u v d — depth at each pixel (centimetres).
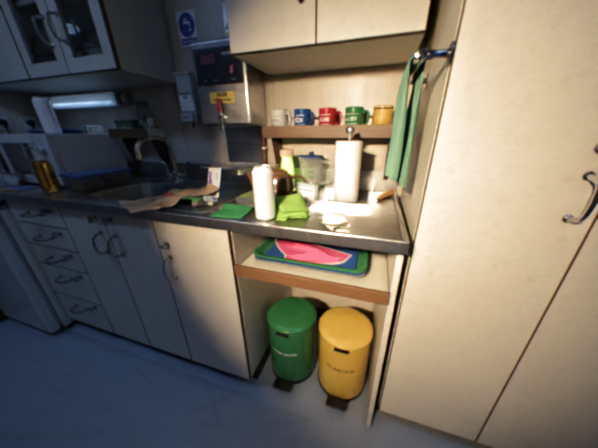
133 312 116.2
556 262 54.9
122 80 114.7
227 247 79.0
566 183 48.8
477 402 77.8
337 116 104.2
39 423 98.1
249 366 104.7
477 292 63.5
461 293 65.0
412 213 71.3
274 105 111.1
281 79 105.6
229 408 103.0
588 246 51.8
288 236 66.2
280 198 81.2
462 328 69.1
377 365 80.9
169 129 134.7
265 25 71.9
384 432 94.5
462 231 58.8
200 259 85.6
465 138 51.2
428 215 59.8
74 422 98.3
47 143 111.1
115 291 113.8
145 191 133.4
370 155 106.2
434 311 69.8
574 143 46.1
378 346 83.0
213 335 101.9
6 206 114.3
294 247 93.4
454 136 51.7
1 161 129.7
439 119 52.2
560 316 59.2
